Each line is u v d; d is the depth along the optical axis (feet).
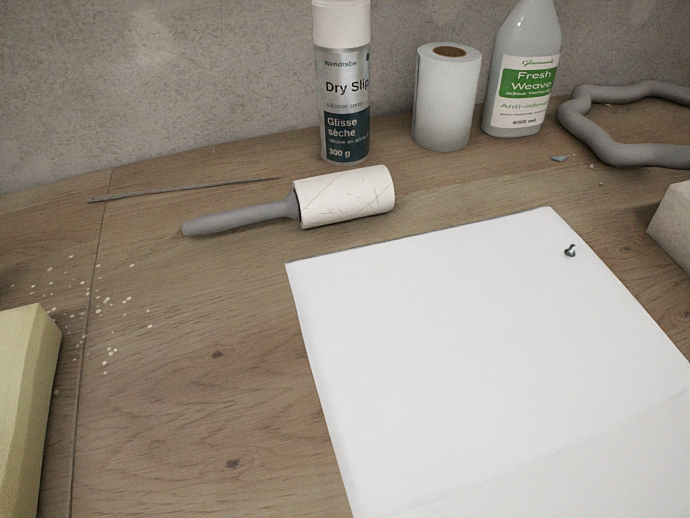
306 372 1.165
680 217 1.349
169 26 1.638
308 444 1.026
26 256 1.514
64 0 1.440
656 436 0.987
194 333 1.260
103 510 0.906
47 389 1.072
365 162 1.857
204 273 1.427
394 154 1.898
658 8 2.168
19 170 1.834
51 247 1.544
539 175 1.781
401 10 1.865
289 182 1.768
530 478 0.943
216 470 0.981
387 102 2.190
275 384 1.142
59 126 1.766
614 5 2.092
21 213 1.708
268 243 1.519
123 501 0.923
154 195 1.743
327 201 1.463
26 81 1.589
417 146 1.943
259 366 1.180
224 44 1.761
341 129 1.717
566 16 2.078
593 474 0.937
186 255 1.489
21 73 1.561
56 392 1.117
